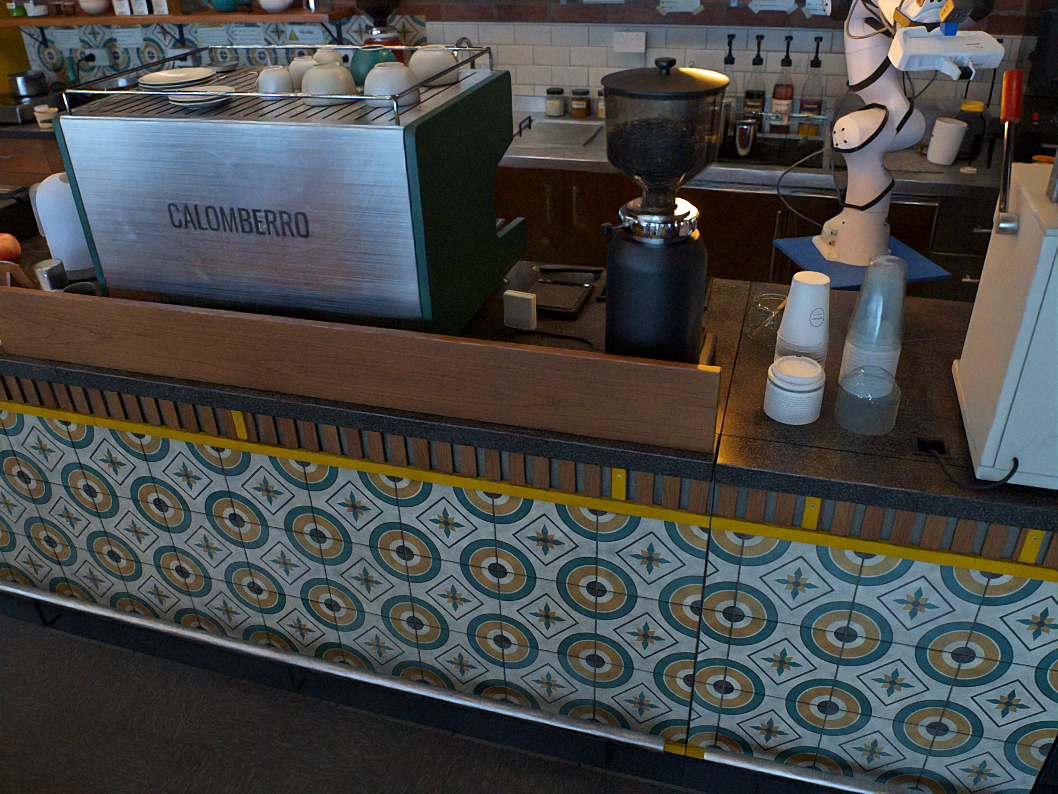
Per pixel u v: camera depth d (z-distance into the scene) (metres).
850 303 1.838
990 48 1.493
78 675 2.197
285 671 2.099
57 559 2.160
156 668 2.214
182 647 2.184
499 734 1.974
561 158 2.918
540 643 1.779
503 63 3.483
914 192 2.636
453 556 1.724
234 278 1.580
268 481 1.773
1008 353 1.179
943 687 1.529
